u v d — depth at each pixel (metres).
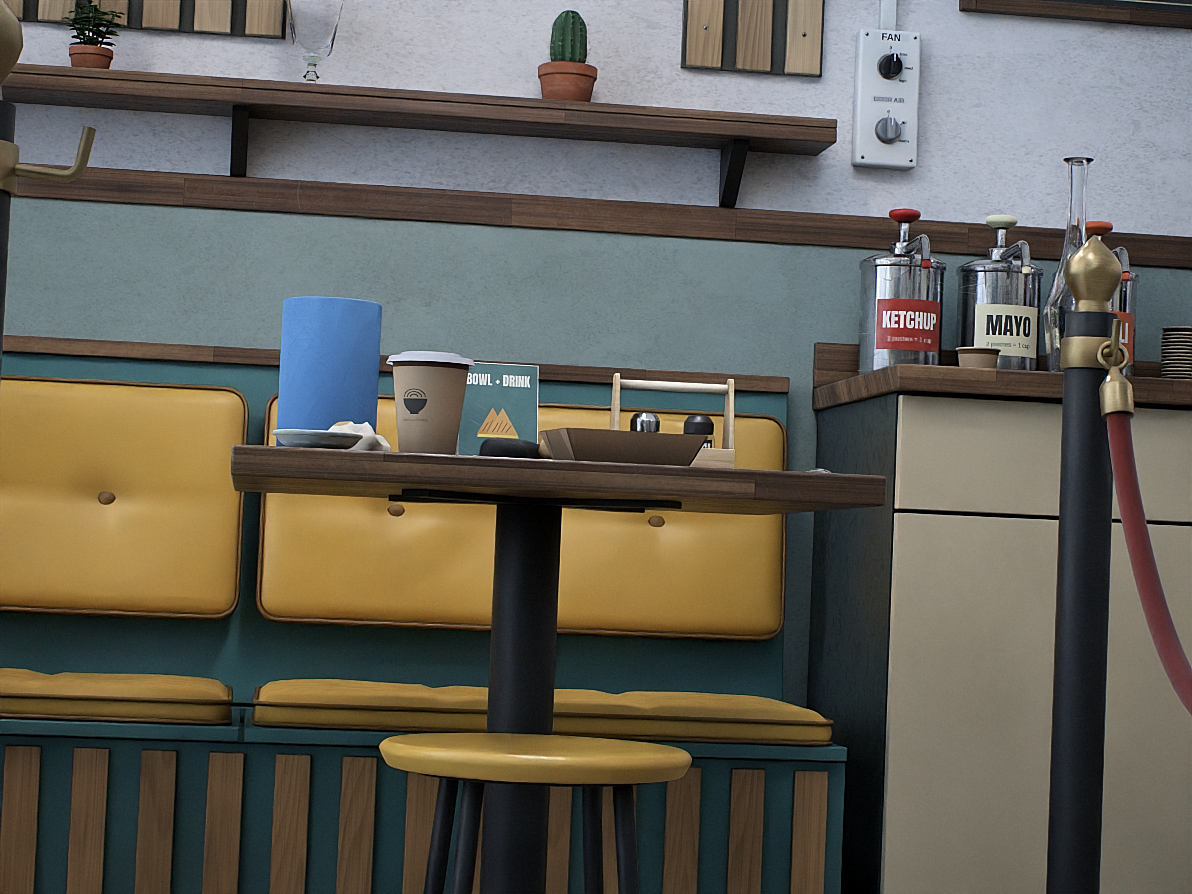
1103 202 3.836
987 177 3.812
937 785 3.265
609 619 3.558
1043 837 3.282
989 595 3.286
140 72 3.512
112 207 3.623
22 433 3.476
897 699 3.262
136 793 3.122
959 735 3.272
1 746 3.101
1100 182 3.837
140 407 3.504
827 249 3.771
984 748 3.276
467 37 3.708
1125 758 3.303
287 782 3.141
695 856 3.210
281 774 3.140
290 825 3.139
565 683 3.603
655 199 3.737
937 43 3.810
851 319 3.772
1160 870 3.303
